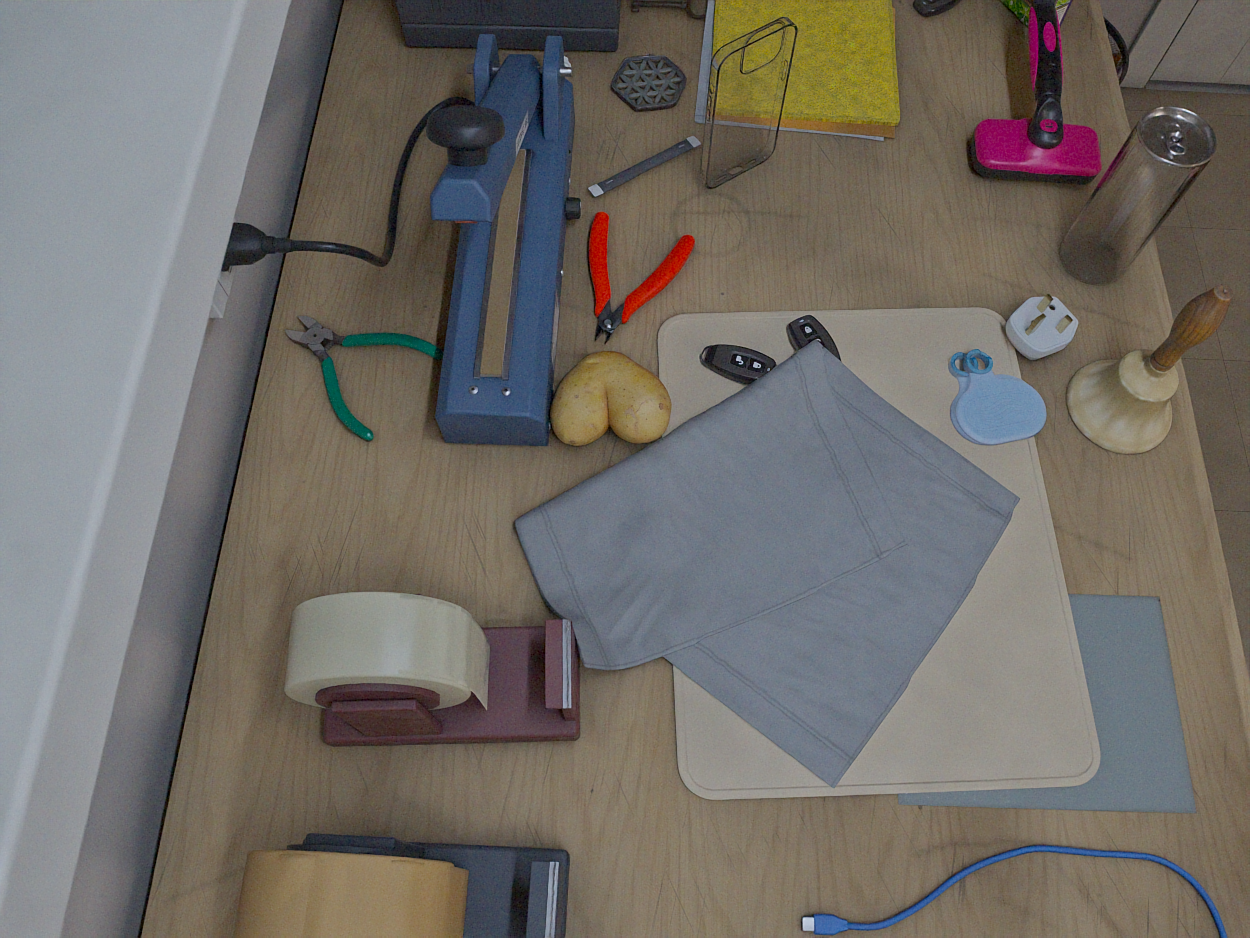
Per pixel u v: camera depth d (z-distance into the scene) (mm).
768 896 632
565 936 623
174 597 688
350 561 724
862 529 728
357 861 497
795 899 631
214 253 186
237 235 635
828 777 658
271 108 828
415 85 914
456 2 880
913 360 791
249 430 768
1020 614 706
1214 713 679
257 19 201
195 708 681
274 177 842
